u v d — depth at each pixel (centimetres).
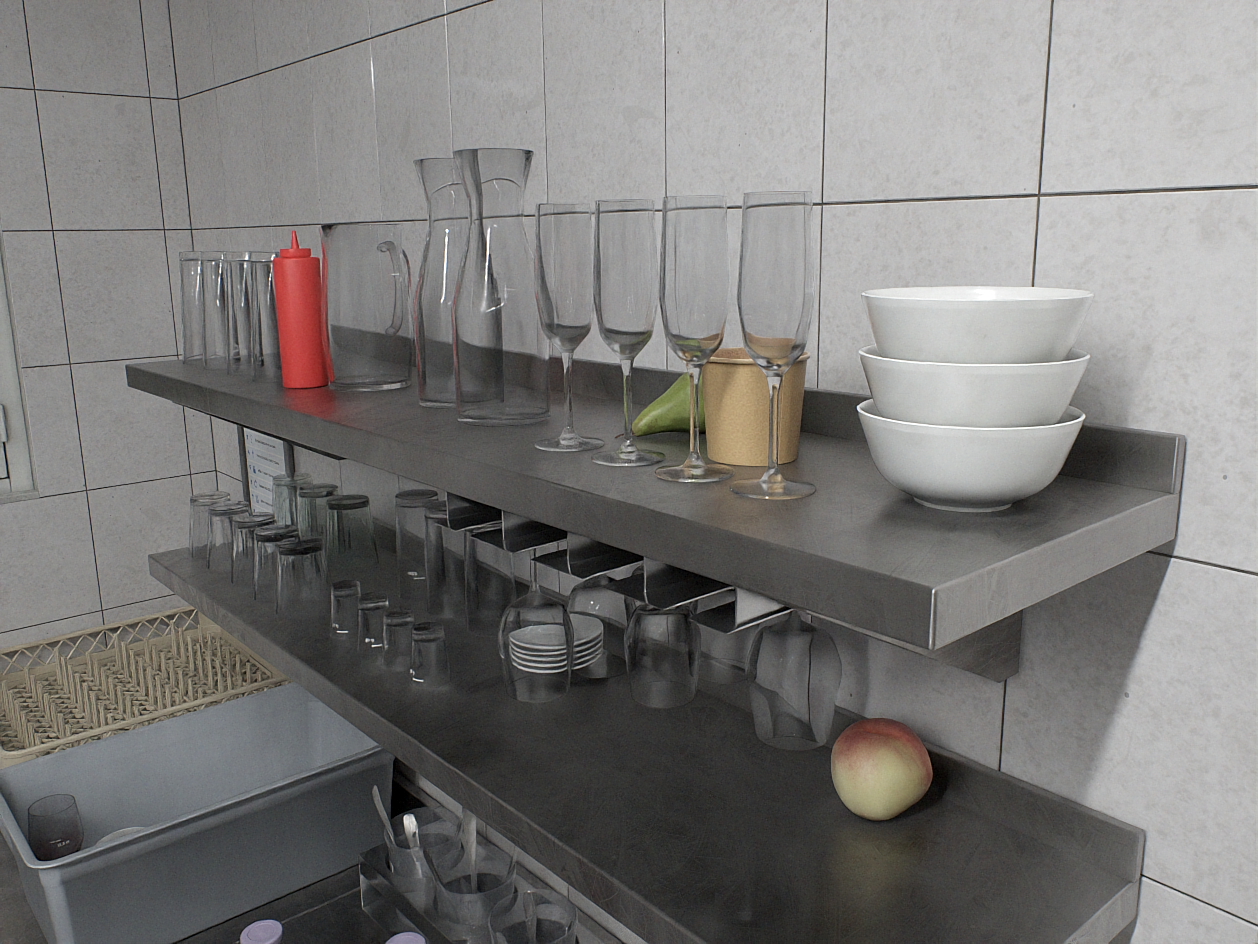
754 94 96.2
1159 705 76.2
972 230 81.7
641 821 87.0
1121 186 72.7
